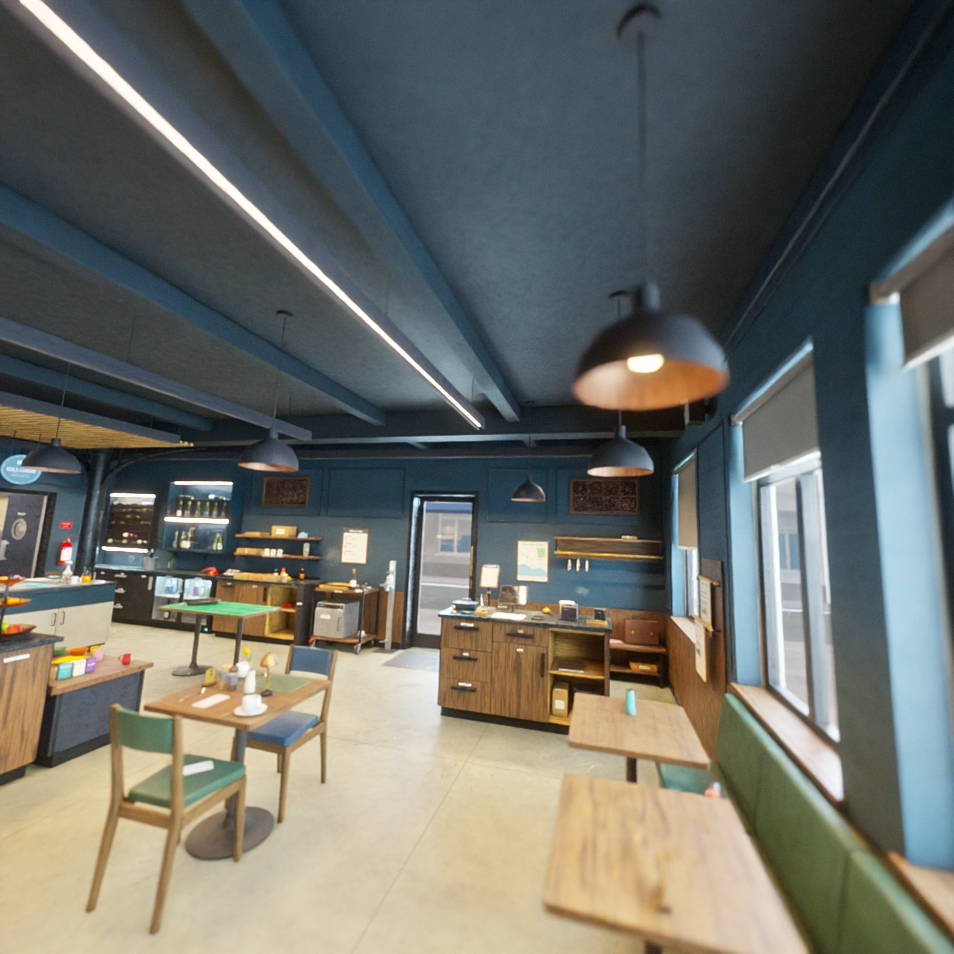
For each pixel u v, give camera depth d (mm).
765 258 2139
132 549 7915
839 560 1542
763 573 2676
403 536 6715
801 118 1445
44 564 7350
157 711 2321
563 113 1460
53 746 3043
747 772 2100
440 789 2989
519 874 2265
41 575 7311
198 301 2775
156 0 1188
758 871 1323
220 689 2612
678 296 2520
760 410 2509
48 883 2095
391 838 2494
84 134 1611
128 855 2290
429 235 2085
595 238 2061
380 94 1420
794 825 1619
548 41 1250
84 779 2944
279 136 1588
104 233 2163
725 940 1088
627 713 2474
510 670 4020
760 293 2227
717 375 1047
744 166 1637
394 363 3693
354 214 1739
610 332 992
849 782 1478
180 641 6462
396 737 3718
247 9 1073
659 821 1541
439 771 3214
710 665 3262
